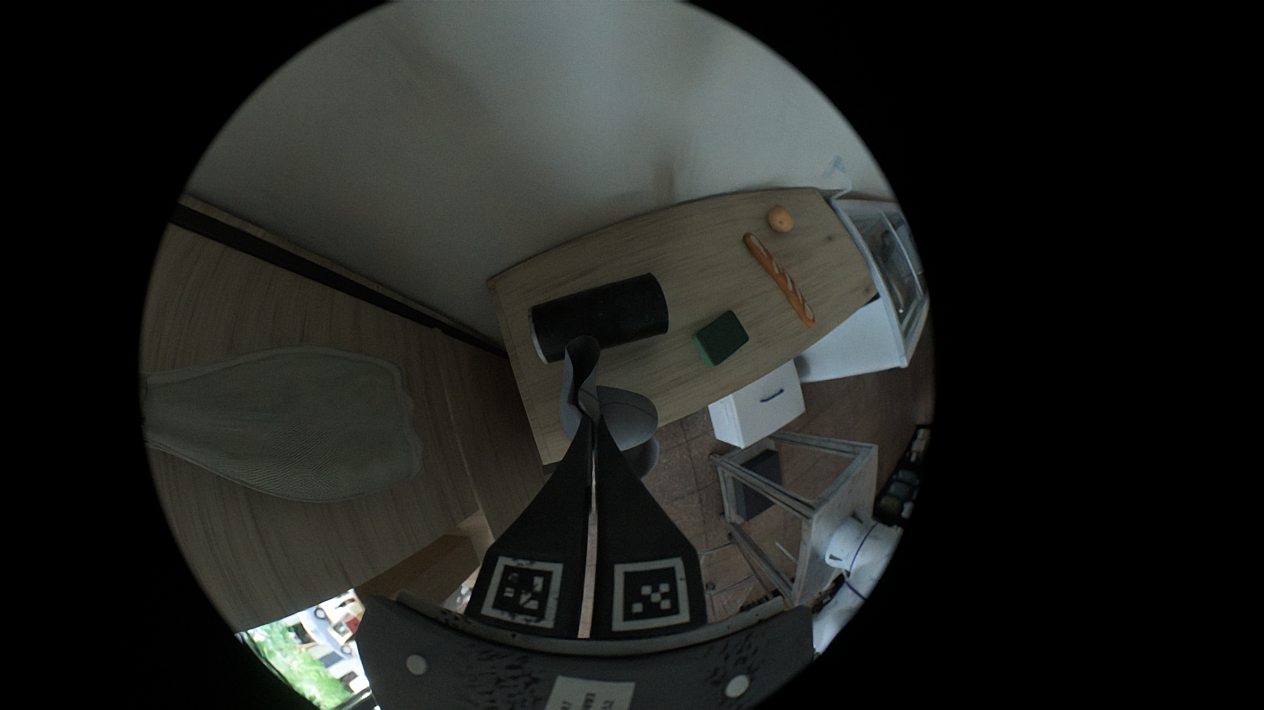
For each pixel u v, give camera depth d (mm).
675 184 315
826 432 665
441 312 556
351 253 271
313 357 165
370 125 108
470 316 628
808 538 196
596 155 248
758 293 300
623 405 199
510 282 465
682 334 349
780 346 277
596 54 79
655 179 304
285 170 83
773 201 274
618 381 376
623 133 206
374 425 222
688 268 353
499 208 318
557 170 269
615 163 266
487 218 332
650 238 382
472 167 228
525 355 434
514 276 464
